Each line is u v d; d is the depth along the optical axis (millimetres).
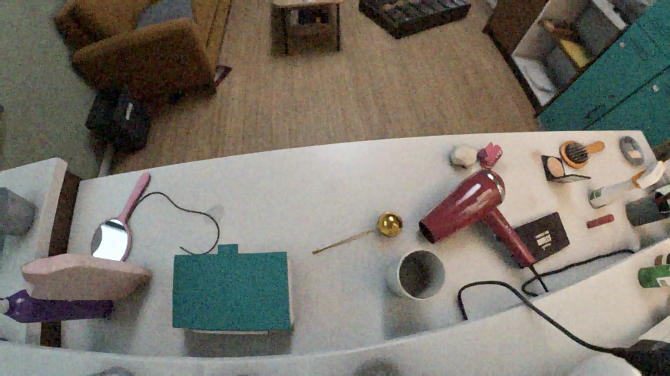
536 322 281
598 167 567
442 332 279
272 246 462
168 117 1485
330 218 486
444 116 1559
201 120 1479
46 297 240
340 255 462
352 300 433
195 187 497
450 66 1747
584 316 282
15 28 644
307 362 263
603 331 272
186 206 481
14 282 318
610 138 615
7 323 288
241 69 1646
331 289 439
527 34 1502
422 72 1699
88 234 444
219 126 1465
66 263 241
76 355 235
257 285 365
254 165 520
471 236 483
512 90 1709
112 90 1185
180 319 338
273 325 345
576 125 1249
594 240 486
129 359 244
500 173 539
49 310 257
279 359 263
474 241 479
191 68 1264
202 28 1250
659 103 739
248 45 1745
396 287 378
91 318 348
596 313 283
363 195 506
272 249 460
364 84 1622
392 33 1825
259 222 477
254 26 1839
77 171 1072
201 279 363
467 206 426
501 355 267
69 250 427
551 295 295
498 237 443
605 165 572
